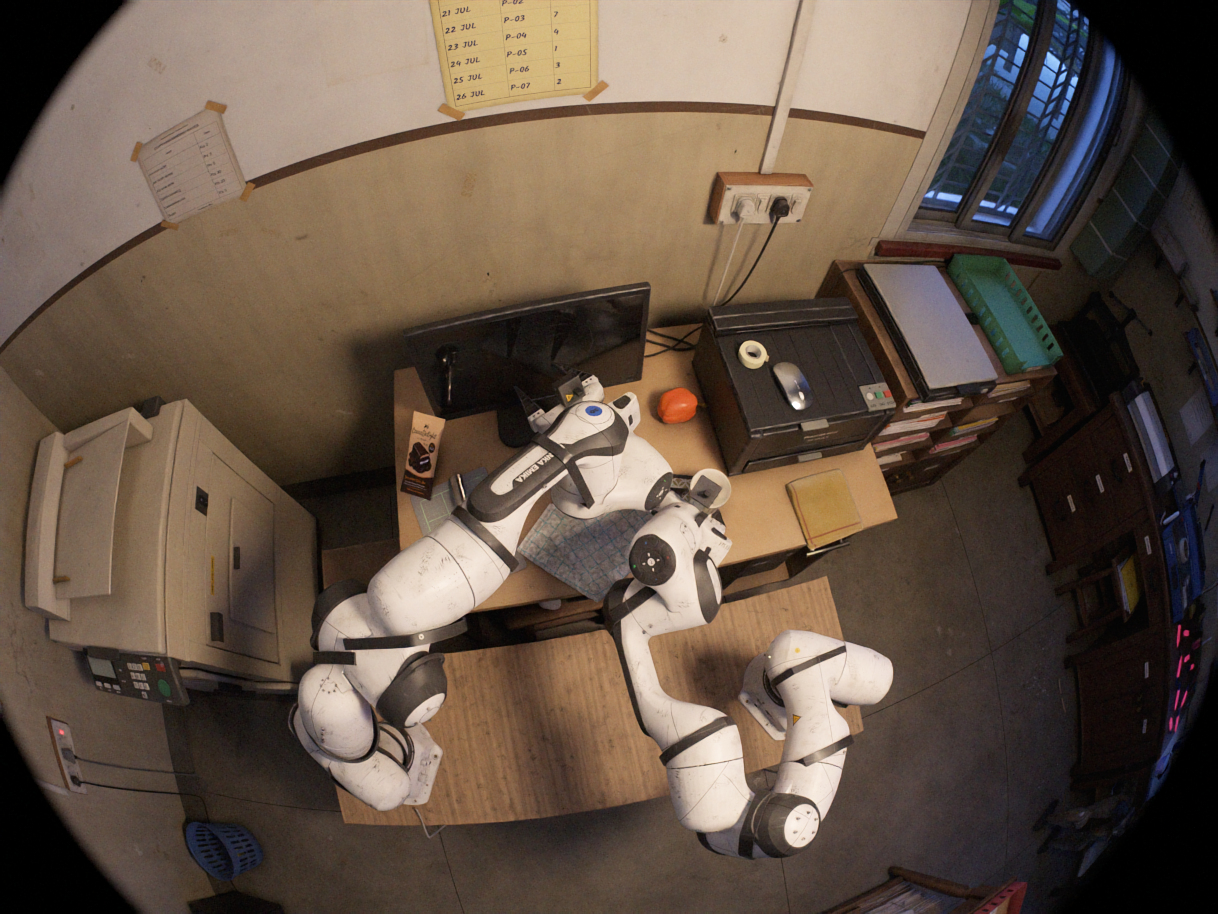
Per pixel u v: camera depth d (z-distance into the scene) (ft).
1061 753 4.584
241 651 3.531
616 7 2.025
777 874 4.394
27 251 1.578
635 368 3.741
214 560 3.476
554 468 2.255
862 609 5.823
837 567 6.055
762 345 3.557
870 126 2.862
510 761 3.482
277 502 4.896
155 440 3.089
